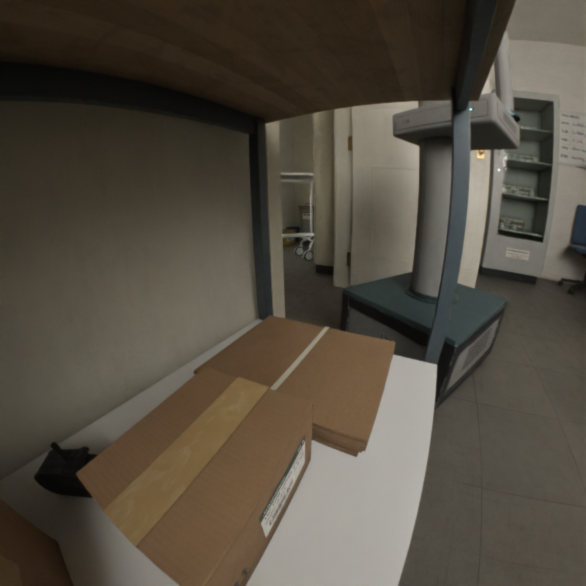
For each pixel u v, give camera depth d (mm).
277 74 341
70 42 149
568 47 960
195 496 158
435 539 316
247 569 154
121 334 433
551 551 200
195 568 103
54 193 277
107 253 385
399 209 1403
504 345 935
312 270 2253
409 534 195
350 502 248
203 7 163
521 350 875
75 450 230
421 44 219
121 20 149
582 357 723
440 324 480
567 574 146
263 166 613
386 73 316
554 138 1245
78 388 354
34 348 281
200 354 639
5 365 237
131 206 408
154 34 189
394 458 303
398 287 877
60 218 296
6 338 239
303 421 244
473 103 399
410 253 1468
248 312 798
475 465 452
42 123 226
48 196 270
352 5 169
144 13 150
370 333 796
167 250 503
